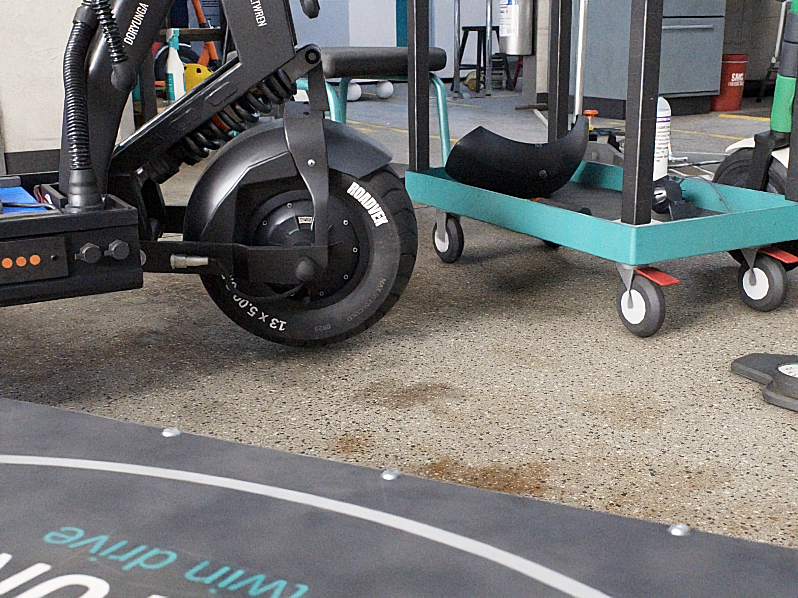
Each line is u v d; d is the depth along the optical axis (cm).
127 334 160.3
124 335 159.8
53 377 141.1
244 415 126.4
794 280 187.3
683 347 150.1
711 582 39.9
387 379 138.4
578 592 38.5
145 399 132.3
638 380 136.7
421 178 197.1
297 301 142.8
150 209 146.0
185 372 142.4
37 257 107.8
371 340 155.5
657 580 39.9
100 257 110.1
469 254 211.9
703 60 497.6
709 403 128.2
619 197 196.7
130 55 120.7
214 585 37.9
